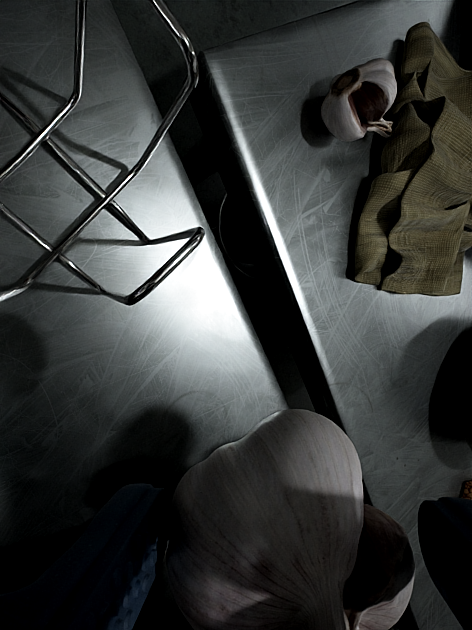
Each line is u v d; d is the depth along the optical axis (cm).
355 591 6.4
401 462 40.4
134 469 30.2
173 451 31.6
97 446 28.5
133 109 25.3
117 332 27.6
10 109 21.7
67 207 24.5
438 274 35.0
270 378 34.9
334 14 26.6
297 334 32.7
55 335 25.6
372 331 34.5
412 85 28.5
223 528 6.2
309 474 6.1
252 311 106.2
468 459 46.9
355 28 27.6
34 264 24.3
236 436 34.4
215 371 32.0
